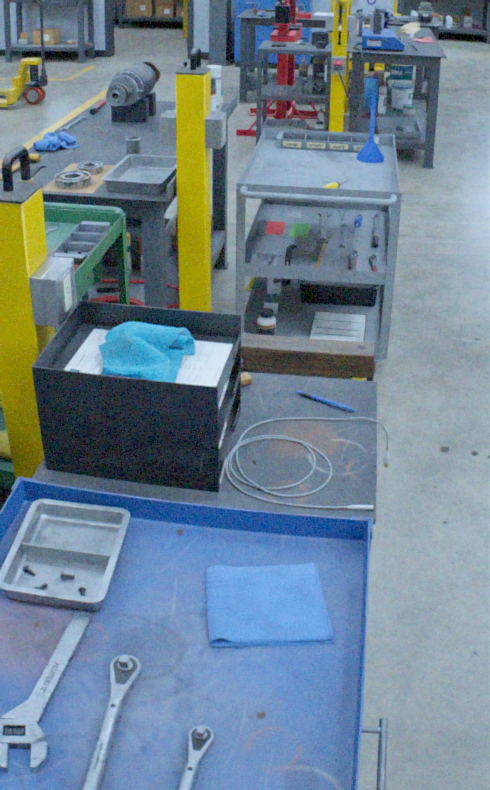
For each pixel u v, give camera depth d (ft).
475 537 7.637
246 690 3.065
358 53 19.255
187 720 2.892
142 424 4.363
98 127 11.845
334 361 8.467
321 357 8.471
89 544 3.928
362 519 3.974
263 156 11.326
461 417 9.765
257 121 20.325
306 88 20.916
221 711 2.947
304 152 11.554
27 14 34.964
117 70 32.007
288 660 3.237
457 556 7.379
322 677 3.138
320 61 27.238
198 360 4.784
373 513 4.287
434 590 6.940
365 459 4.773
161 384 4.255
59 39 34.491
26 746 2.659
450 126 24.130
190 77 8.612
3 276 4.859
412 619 6.592
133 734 2.801
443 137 22.859
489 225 16.222
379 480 8.604
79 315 5.123
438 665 6.040
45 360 4.534
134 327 4.705
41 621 3.390
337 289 11.487
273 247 10.915
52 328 5.268
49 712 2.871
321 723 2.886
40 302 4.875
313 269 9.902
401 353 11.328
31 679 3.039
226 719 2.905
